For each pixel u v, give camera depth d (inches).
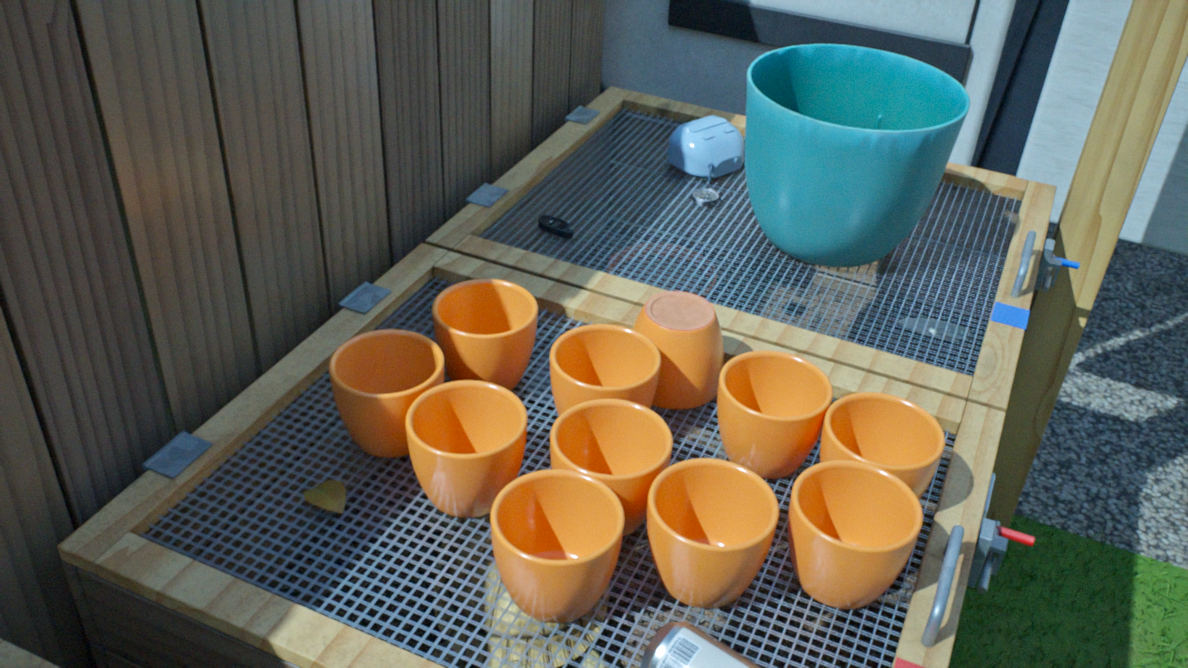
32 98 35.86
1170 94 61.94
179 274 44.79
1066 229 68.48
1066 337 72.25
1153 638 76.69
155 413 45.83
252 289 49.56
